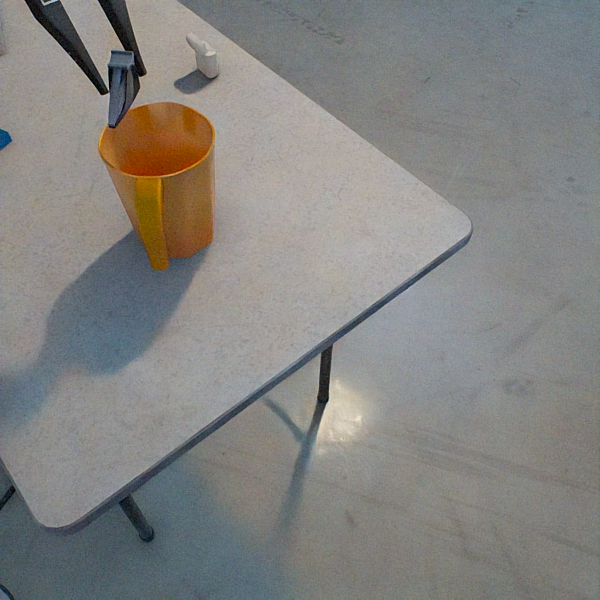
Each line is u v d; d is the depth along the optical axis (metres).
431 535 1.231
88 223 0.733
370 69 2.196
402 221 0.746
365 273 0.696
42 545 1.202
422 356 1.482
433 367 1.464
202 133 0.653
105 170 0.789
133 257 0.703
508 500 1.277
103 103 0.872
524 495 1.284
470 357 1.483
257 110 0.870
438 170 1.883
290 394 1.412
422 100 2.093
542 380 1.450
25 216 0.737
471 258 1.672
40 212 0.742
